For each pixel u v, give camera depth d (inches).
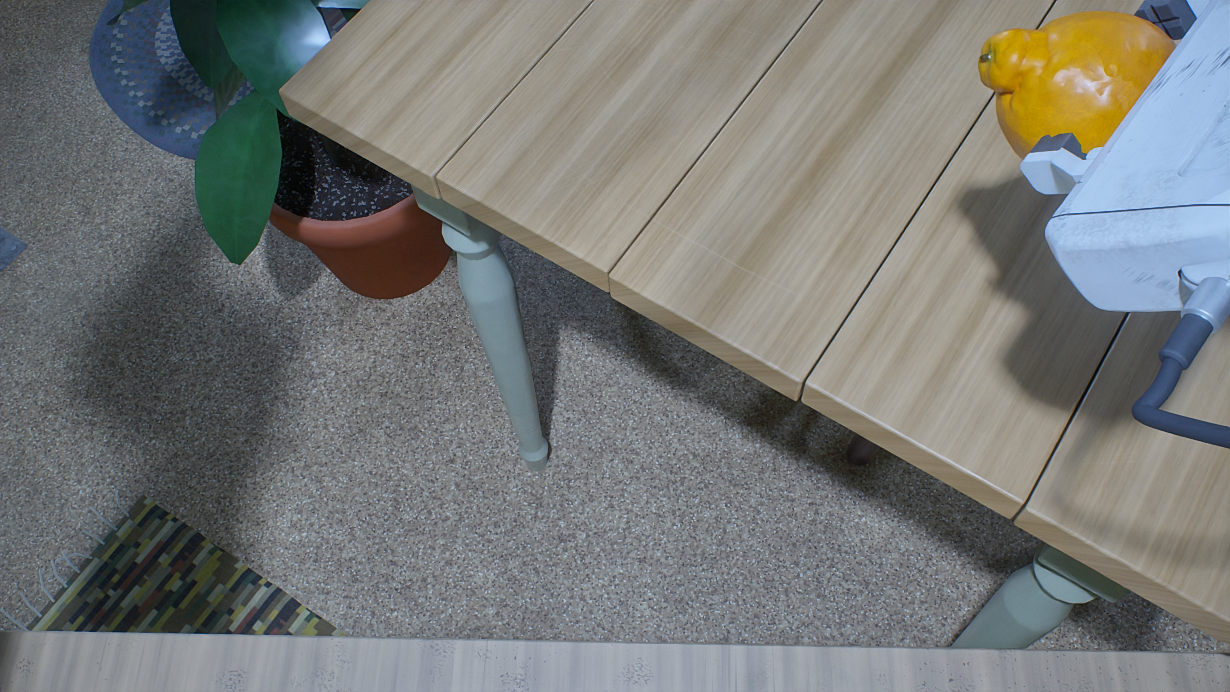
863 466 55.94
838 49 30.27
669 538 54.58
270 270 62.83
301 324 61.10
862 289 26.76
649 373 58.85
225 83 51.55
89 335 61.30
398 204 52.55
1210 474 24.21
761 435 56.95
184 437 58.17
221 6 39.12
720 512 55.10
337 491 56.42
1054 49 16.60
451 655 26.66
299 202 53.62
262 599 53.77
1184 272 12.93
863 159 28.51
